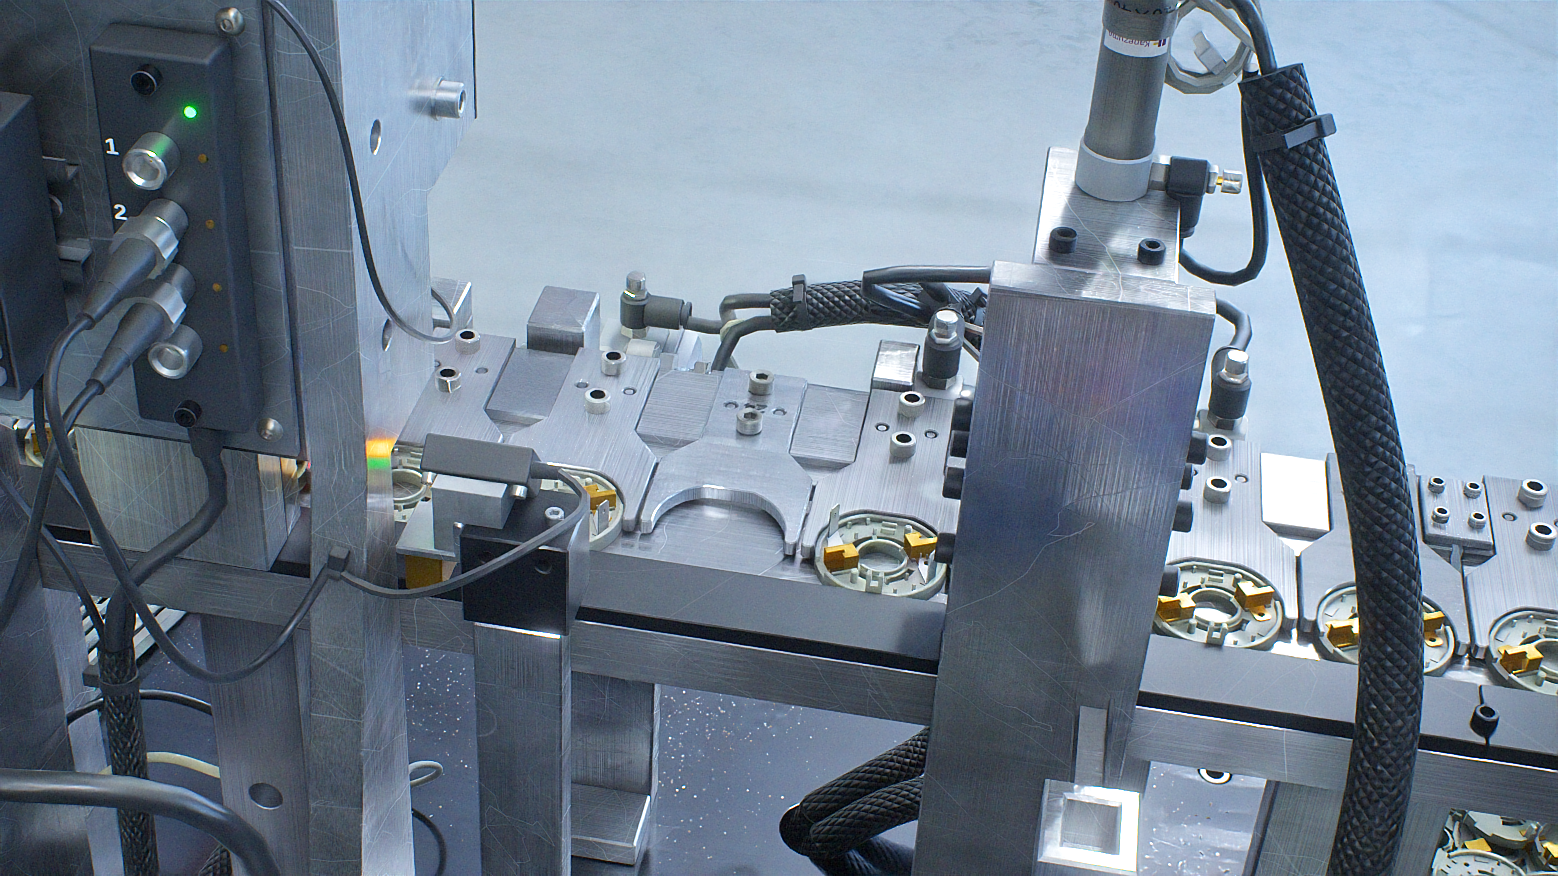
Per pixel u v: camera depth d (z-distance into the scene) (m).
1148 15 0.540
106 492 0.629
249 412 0.566
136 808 0.514
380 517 0.610
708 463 0.692
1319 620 0.648
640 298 0.861
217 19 0.513
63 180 0.539
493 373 0.726
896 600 0.643
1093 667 0.597
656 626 0.633
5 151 0.516
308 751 0.739
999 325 0.540
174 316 0.529
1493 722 0.611
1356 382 0.526
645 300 0.861
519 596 0.615
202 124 0.516
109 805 0.512
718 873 0.895
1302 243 0.520
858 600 0.642
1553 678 0.636
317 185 0.541
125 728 0.619
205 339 0.552
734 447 0.699
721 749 0.953
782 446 0.701
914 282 0.748
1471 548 0.681
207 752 0.934
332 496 0.595
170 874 0.878
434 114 0.603
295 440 0.584
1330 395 0.530
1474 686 0.627
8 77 0.534
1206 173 0.568
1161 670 0.625
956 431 0.592
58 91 0.534
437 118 0.605
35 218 0.536
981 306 0.771
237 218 0.538
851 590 0.646
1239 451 0.714
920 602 0.643
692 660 0.639
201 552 0.637
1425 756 0.614
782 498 0.679
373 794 0.645
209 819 0.522
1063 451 0.558
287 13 0.486
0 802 0.655
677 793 0.930
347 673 0.617
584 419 0.707
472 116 0.646
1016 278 0.537
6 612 0.523
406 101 0.578
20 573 0.511
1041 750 0.617
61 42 0.525
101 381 0.504
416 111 0.589
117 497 0.630
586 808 0.904
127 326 0.519
